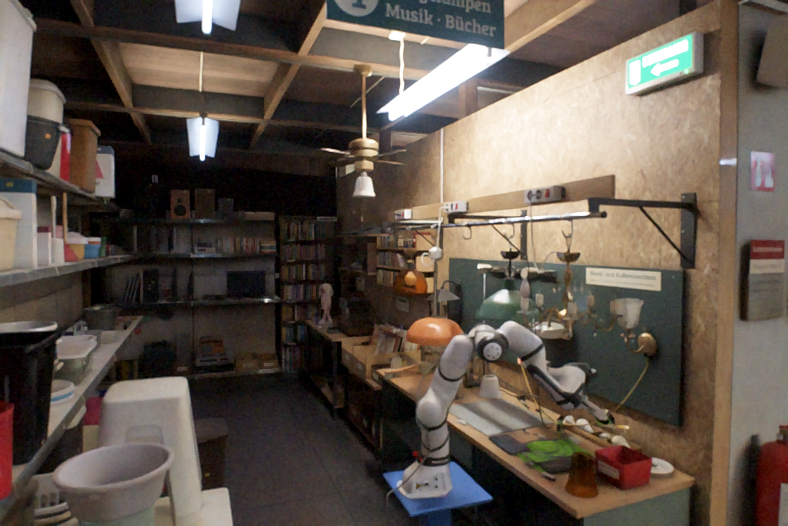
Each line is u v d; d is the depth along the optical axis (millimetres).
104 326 3981
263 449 4059
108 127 5606
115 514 1416
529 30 2760
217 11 1864
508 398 2868
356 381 4940
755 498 1848
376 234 4854
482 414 2580
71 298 4564
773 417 1946
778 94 1897
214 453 2995
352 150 3262
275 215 6386
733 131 1801
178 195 5670
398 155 4662
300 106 4743
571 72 2488
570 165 2507
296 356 6312
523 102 2862
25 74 2137
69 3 2581
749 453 1896
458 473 2088
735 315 1835
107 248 4448
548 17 2607
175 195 5658
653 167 2044
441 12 1577
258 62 3717
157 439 1820
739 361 1853
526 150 2843
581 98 2426
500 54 2266
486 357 1839
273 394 5561
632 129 2141
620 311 2038
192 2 1784
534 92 2766
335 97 4621
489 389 2885
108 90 4129
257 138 5451
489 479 2351
